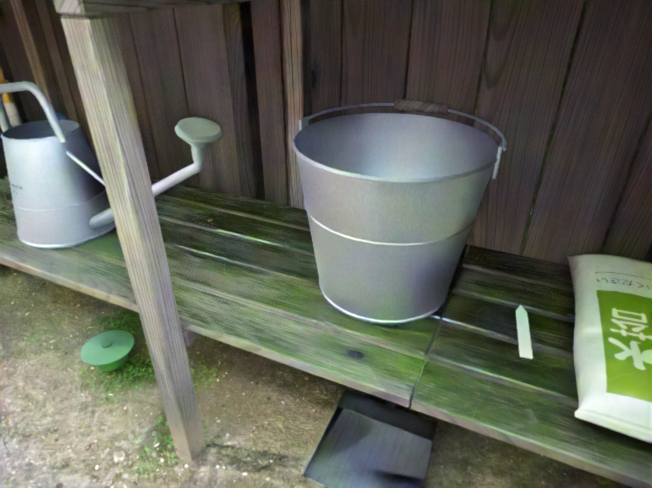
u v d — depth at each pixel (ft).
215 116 3.796
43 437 2.846
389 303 2.156
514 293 2.492
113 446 2.799
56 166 2.728
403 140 2.565
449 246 2.029
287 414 2.996
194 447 2.667
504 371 2.006
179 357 2.345
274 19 3.194
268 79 3.431
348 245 2.011
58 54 4.219
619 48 2.460
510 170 2.996
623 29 2.415
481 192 1.977
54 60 4.277
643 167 2.671
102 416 2.987
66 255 2.818
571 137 2.756
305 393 3.146
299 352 2.104
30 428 2.904
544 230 3.086
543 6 2.514
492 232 3.248
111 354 3.250
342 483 2.581
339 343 2.155
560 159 2.838
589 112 2.656
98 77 1.587
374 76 3.085
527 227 3.331
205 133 1.995
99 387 3.198
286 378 3.263
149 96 3.995
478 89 2.869
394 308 2.176
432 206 1.823
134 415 2.994
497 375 1.988
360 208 1.856
